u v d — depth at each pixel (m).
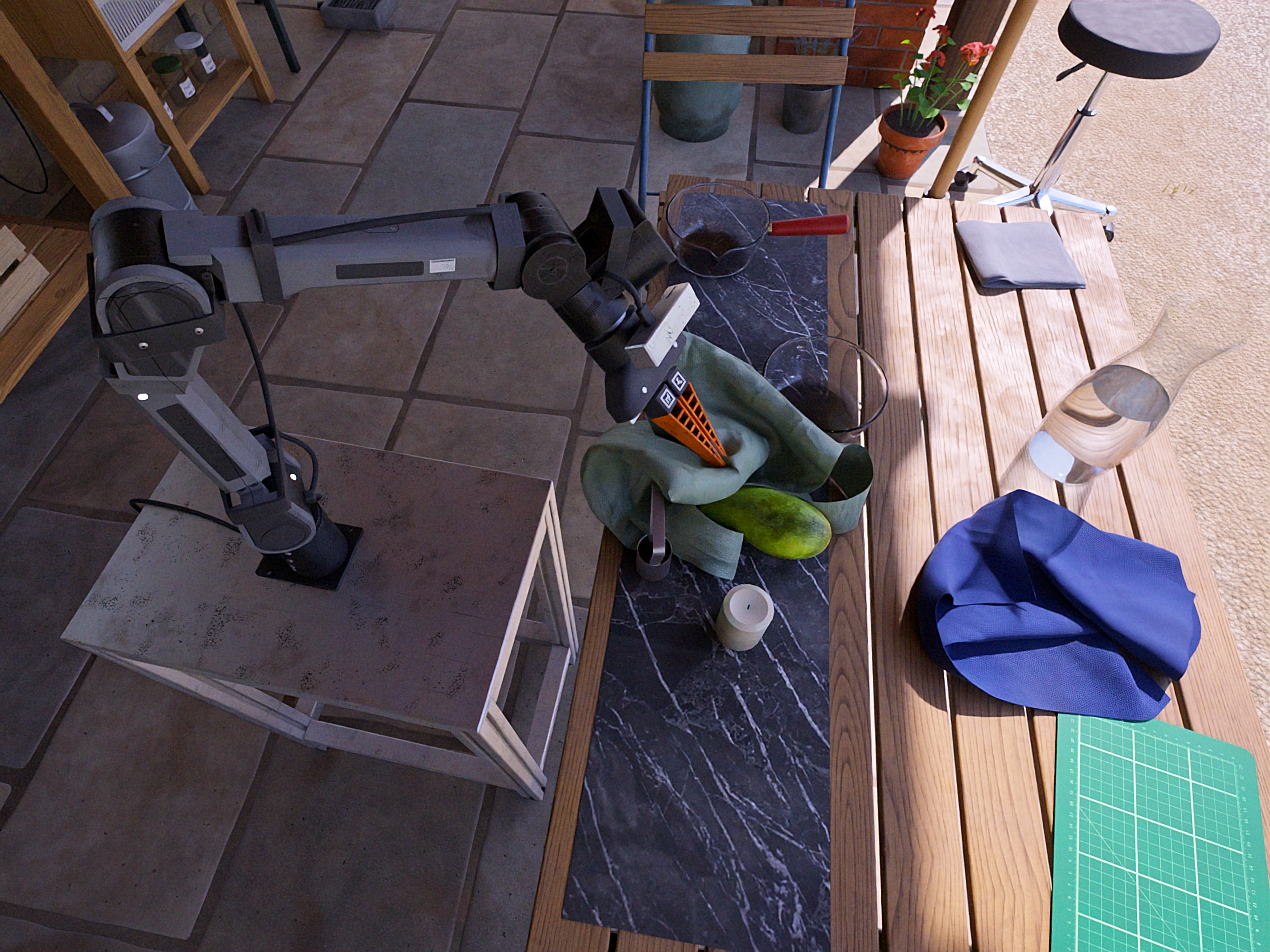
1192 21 1.601
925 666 0.702
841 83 1.396
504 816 1.279
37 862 1.244
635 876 0.606
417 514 0.810
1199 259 2.050
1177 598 0.735
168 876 1.231
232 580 0.767
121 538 1.583
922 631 0.705
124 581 0.767
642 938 0.583
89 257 0.455
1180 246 2.080
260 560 0.780
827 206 1.079
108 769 1.325
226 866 1.240
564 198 2.211
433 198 2.214
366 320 1.937
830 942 0.580
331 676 0.711
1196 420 1.742
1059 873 0.604
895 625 0.725
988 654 0.706
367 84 2.562
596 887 0.602
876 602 0.738
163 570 0.774
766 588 0.746
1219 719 0.673
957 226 1.043
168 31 2.561
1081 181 2.244
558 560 0.980
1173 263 2.042
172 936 1.185
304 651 0.725
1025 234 1.033
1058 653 0.706
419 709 0.693
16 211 2.081
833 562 0.763
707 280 0.994
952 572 0.744
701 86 2.168
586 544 1.570
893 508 0.798
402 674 0.712
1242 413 1.752
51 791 1.305
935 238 1.039
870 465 0.775
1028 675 0.695
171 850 1.253
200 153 2.346
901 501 0.802
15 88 1.466
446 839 1.260
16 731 1.362
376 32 2.757
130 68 1.883
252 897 1.214
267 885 1.223
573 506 1.621
